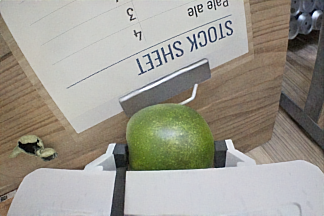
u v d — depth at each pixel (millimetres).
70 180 145
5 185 264
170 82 252
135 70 236
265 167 147
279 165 147
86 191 137
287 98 462
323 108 375
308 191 121
